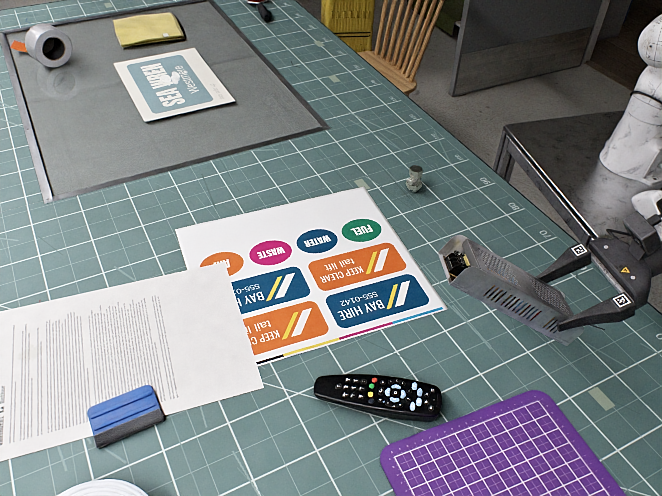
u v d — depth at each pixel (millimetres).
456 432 910
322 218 1263
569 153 1510
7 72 1683
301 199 1308
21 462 863
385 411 912
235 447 888
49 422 909
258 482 850
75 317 1056
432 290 1123
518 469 870
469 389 969
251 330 1045
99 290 1103
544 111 3331
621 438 913
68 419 913
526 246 1216
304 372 985
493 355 1019
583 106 3380
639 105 1352
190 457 875
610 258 854
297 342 1028
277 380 973
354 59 1788
